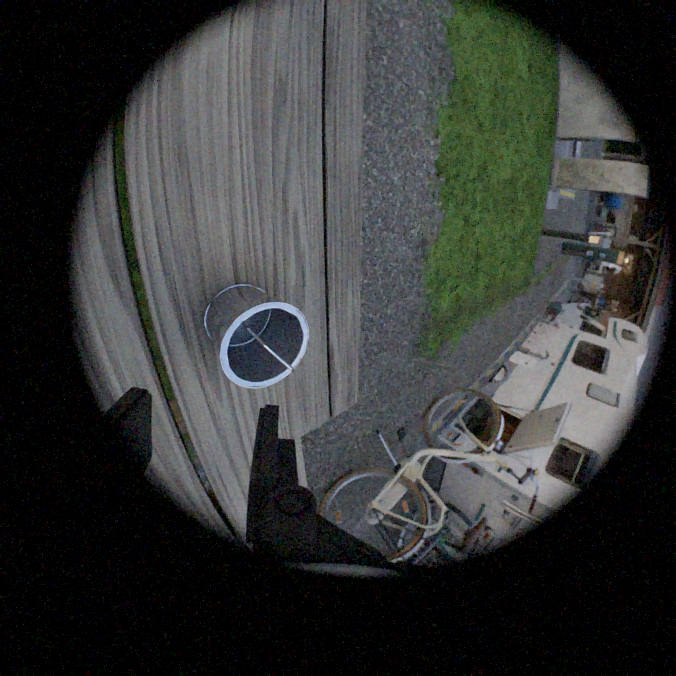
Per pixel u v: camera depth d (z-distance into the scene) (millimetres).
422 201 1647
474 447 2708
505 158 2376
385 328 1693
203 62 188
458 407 3096
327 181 639
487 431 4005
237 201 240
